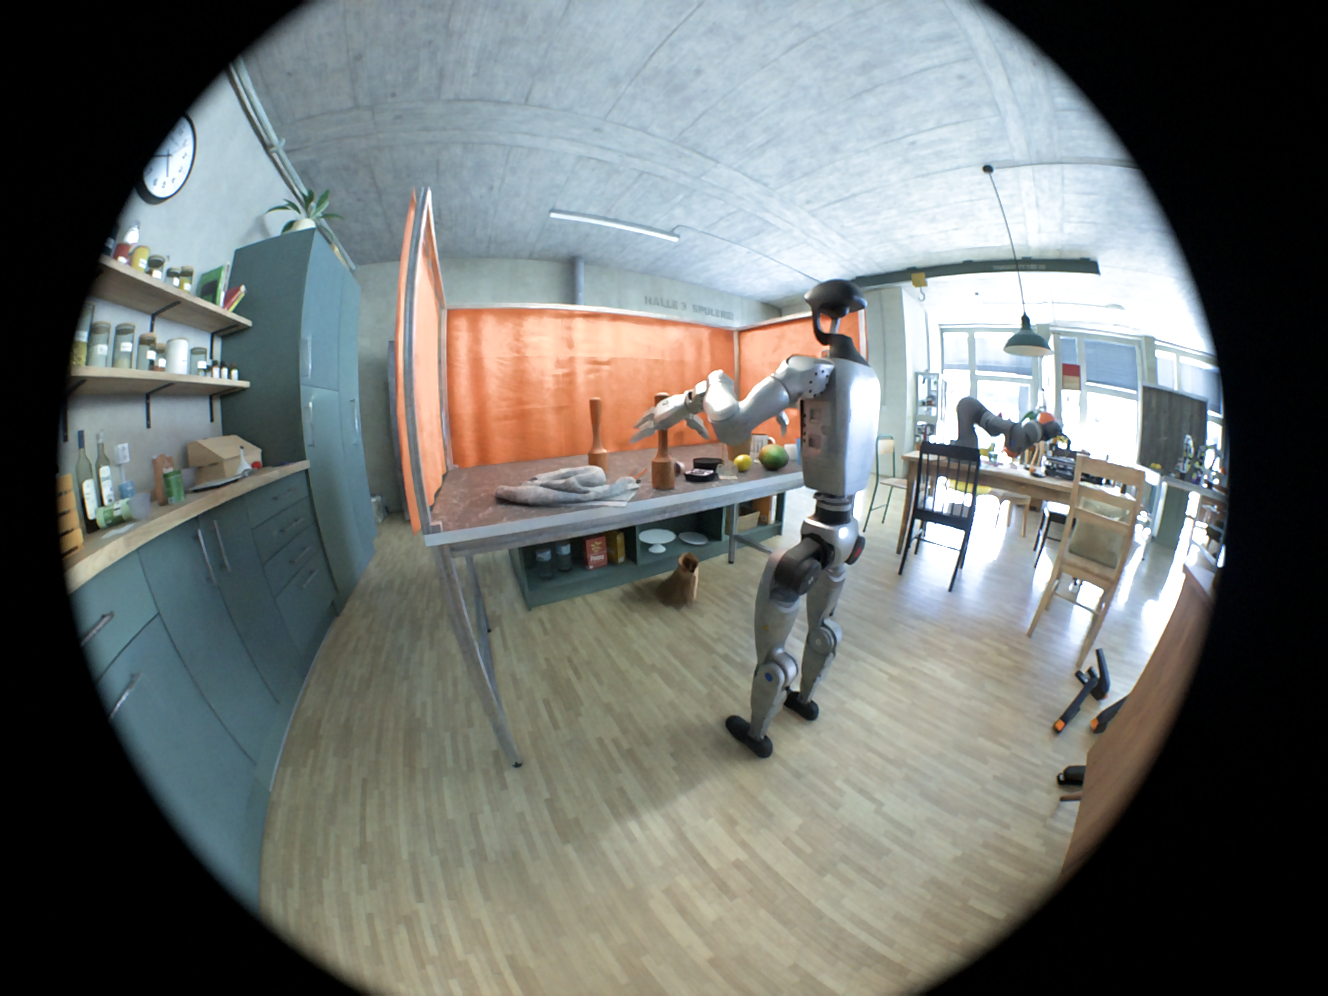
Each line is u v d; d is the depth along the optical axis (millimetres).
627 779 734
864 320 1174
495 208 2302
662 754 824
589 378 1518
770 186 2076
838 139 1292
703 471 977
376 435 3107
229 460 718
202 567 375
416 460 527
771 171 1861
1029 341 1058
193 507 355
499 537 637
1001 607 1125
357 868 236
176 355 365
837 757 705
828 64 668
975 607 1212
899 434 4206
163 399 366
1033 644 773
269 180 610
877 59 491
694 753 821
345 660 1026
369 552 2076
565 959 182
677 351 1715
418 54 474
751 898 335
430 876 317
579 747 848
